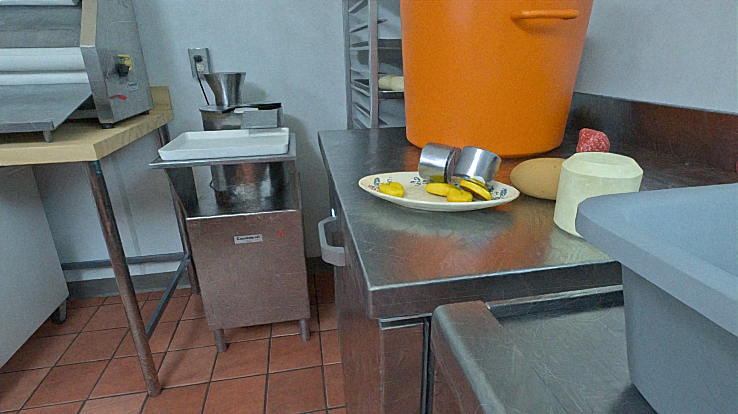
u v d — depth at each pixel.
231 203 1.515
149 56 1.690
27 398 1.418
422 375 0.451
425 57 0.819
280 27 1.741
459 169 0.577
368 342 0.517
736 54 0.735
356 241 0.481
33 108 1.141
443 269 0.415
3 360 1.422
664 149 0.854
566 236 0.483
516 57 0.744
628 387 0.281
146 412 1.351
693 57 0.814
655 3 0.889
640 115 0.907
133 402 1.392
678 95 0.853
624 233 0.222
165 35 1.673
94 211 1.869
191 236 1.411
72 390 1.447
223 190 1.562
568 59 0.782
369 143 1.007
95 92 1.236
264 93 1.824
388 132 1.143
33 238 1.620
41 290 1.648
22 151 1.039
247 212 1.424
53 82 1.305
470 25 0.738
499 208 0.574
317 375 1.493
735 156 0.715
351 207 0.588
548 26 0.730
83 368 1.550
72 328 1.781
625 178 0.439
